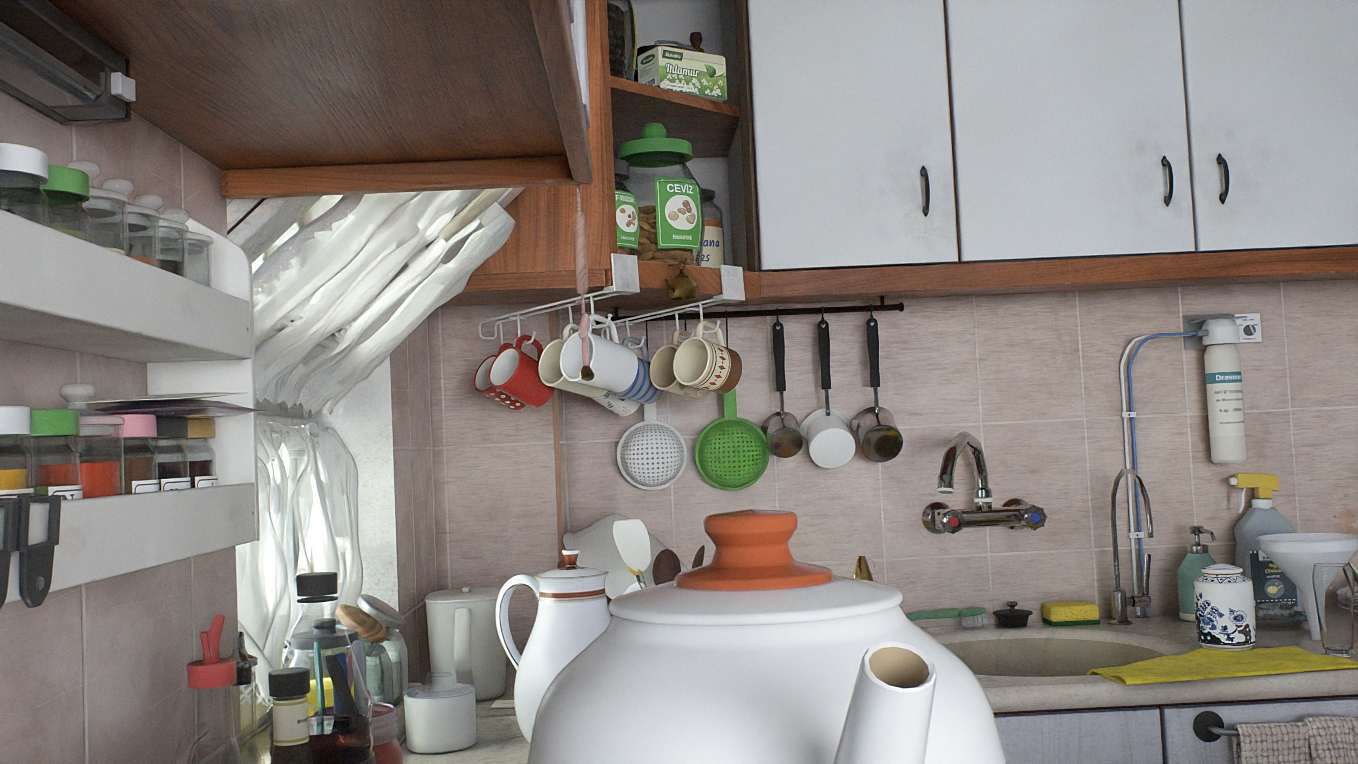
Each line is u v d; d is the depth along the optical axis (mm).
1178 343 2469
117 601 873
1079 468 2453
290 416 1771
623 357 1889
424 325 2208
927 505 2442
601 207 1885
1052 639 2314
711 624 366
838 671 356
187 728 994
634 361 1906
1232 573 2036
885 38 2156
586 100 1060
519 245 1880
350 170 1134
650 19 2480
